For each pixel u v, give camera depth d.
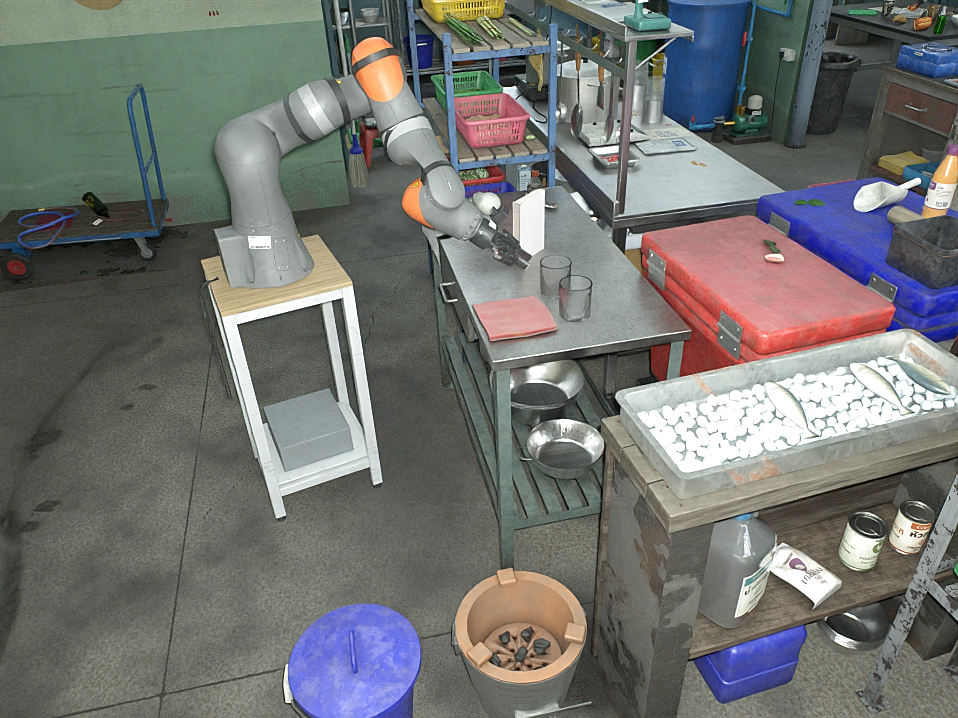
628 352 2.842
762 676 1.849
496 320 1.929
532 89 3.660
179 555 2.370
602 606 1.818
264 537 2.419
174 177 4.463
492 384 2.488
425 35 7.274
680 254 2.001
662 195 2.613
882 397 1.478
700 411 1.526
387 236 4.351
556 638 1.912
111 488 2.644
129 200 4.478
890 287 1.863
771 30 5.356
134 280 4.008
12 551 2.413
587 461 2.282
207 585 2.265
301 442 2.423
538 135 3.182
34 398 3.126
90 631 2.143
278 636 2.104
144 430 2.914
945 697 1.874
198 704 1.941
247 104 4.331
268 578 2.278
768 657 1.814
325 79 1.972
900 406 1.454
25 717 1.930
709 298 1.834
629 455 1.429
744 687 1.852
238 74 4.234
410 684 1.667
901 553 1.807
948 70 3.259
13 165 4.235
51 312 3.747
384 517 2.472
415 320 3.534
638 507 1.477
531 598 1.920
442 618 2.131
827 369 1.618
